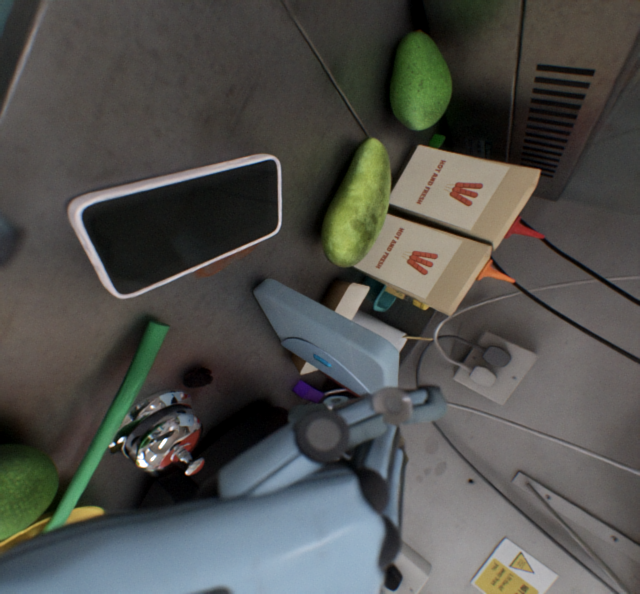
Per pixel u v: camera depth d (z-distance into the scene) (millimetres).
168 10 169
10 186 158
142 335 264
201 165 226
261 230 290
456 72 349
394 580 566
